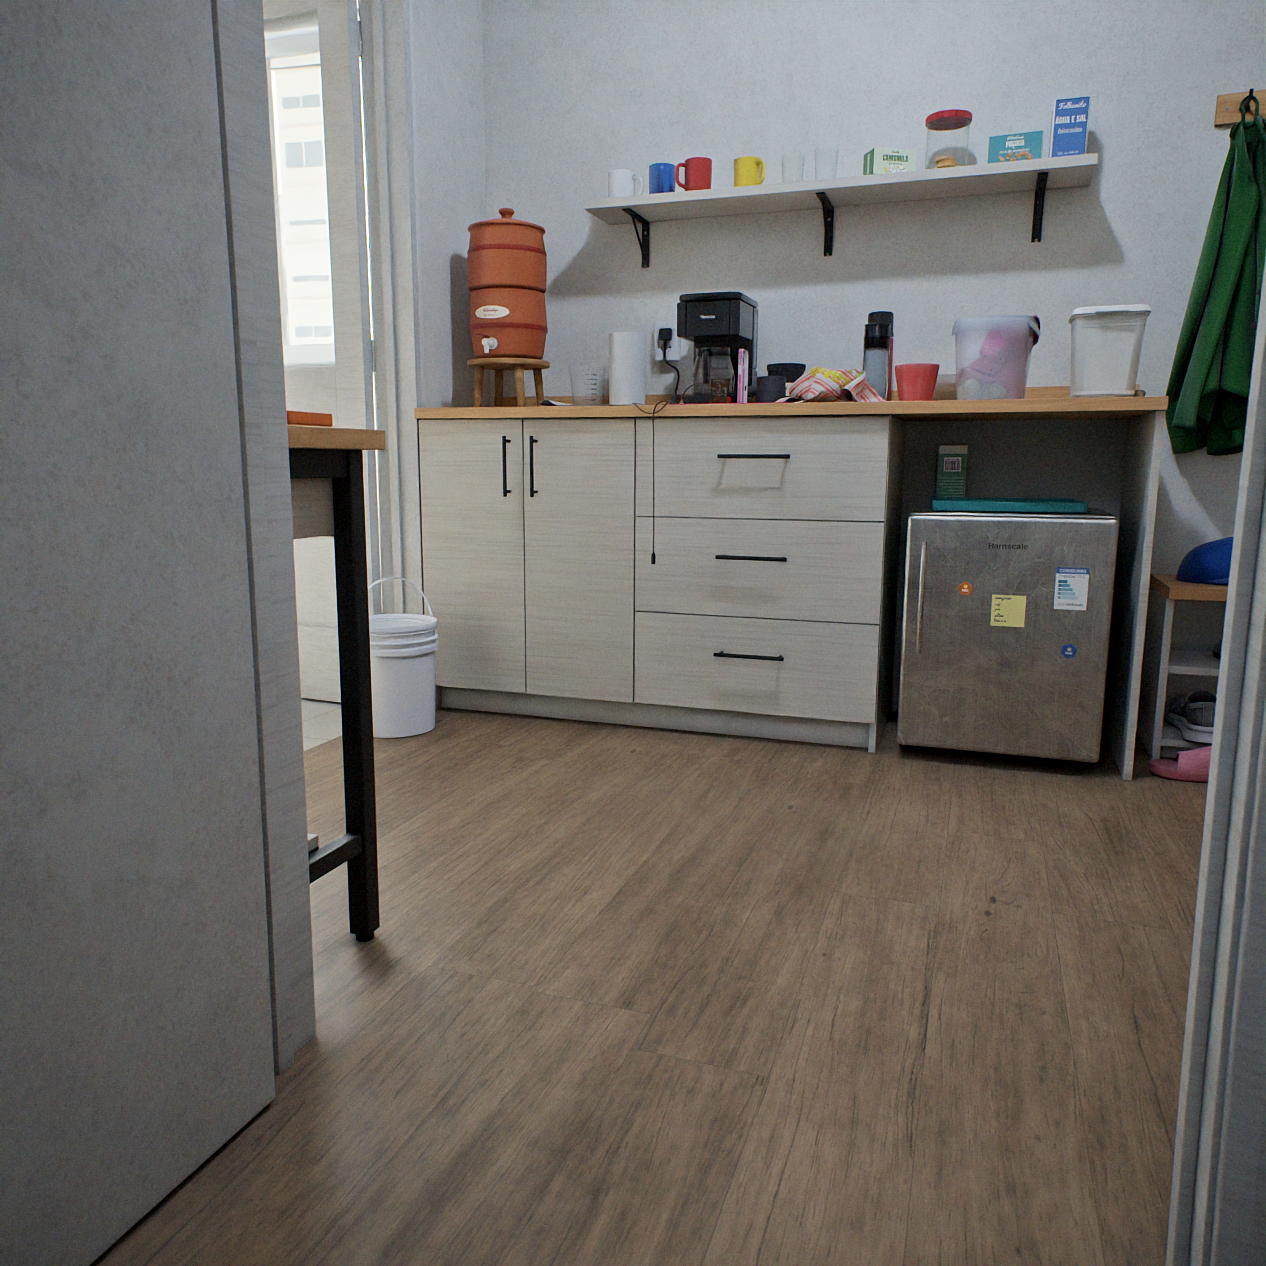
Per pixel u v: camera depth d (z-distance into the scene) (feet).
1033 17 8.916
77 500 2.953
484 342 9.685
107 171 2.993
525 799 7.515
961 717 8.333
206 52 3.333
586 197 10.455
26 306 2.770
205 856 3.531
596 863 6.335
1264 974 2.721
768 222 9.898
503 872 6.192
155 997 3.357
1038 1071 4.231
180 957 3.451
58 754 2.944
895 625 10.084
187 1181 3.577
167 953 3.394
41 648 2.870
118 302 3.052
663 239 10.259
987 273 9.331
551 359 10.849
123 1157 3.279
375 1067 4.224
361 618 5.041
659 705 9.497
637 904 5.757
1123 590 8.720
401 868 6.249
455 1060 4.272
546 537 9.401
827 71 9.521
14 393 2.750
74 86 2.879
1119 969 5.080
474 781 7.929
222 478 3.497
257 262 3.818
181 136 3.249
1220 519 9.022
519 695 9.971
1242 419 8.550
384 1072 4.190
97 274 2.977
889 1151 3.736
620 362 9.935
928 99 9.277
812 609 8.683
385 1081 4.131
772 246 9.919
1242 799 2.731
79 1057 3.088
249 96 3.736
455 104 10.117
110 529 3.068
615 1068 4.219
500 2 10.443
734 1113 3.938
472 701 10.157
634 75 10.109
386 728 9.117
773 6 9.591
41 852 2.913
